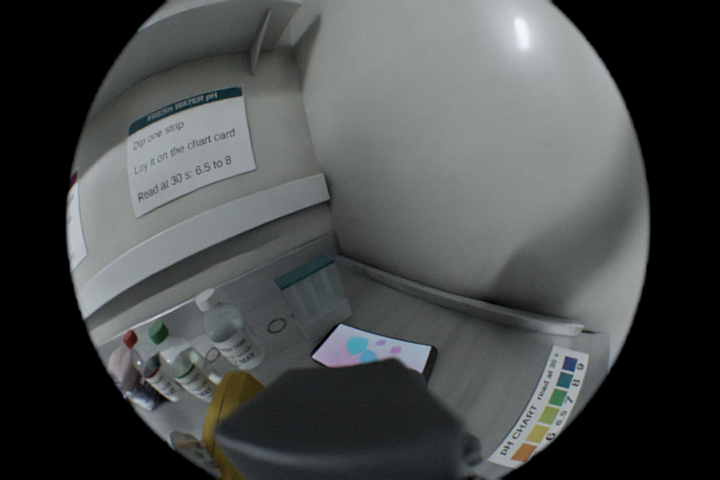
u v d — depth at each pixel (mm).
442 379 127
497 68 97
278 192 324
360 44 195
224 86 236
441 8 88
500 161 143
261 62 273
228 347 152
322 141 363
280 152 349
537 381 61
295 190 346
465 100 143
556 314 111
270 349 210
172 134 185
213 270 272
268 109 314
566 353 58
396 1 113
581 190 75
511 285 168
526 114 100
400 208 275
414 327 212
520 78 85
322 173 408
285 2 132
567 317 95
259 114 304
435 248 250
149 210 173
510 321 148
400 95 198
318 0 180
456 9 78
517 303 163
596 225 63
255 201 296
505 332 145
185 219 232
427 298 251
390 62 182
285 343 222
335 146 337
